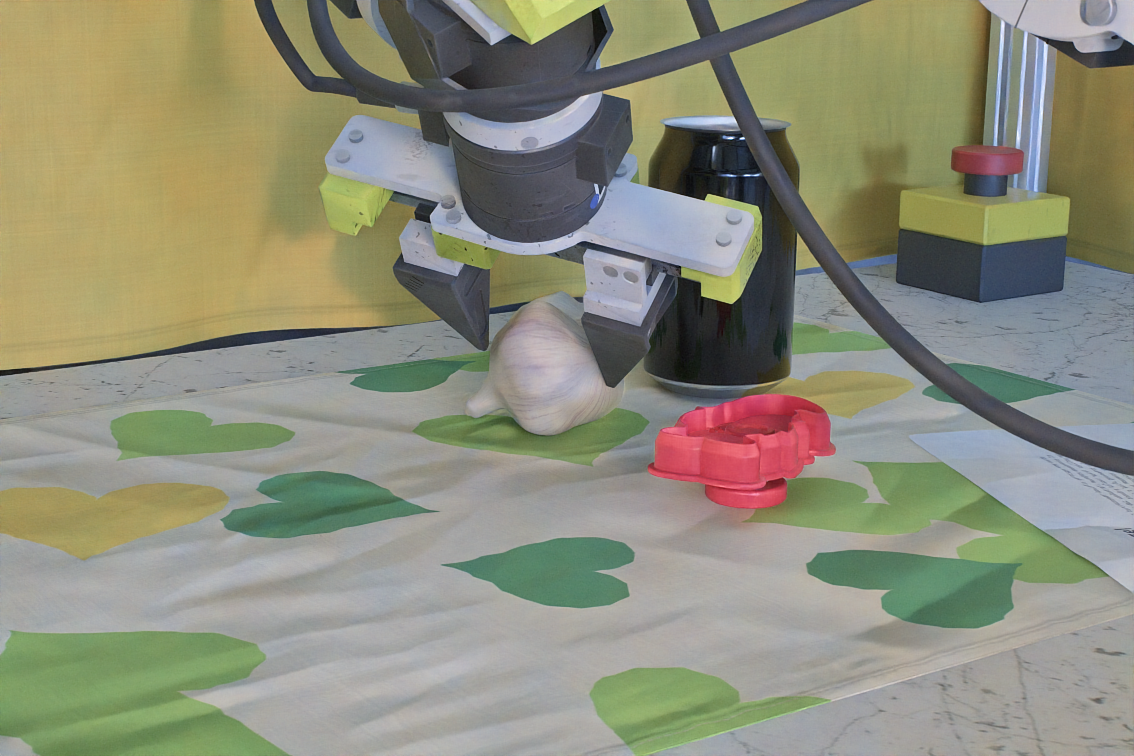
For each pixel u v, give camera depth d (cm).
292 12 94.3
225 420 80.5
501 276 104.0
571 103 65.8
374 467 74.2
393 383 87.1
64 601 59.7
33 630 57.3
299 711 52.0
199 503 69.5
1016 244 107.7
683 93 107.7
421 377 88.2
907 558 64.9
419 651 56.2
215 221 94.5
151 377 87.8
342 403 83.5
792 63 112.1
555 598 60.7
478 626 58.2
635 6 105.0
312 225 97.0
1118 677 55.4
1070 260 228.2
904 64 118.7
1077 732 51.6
